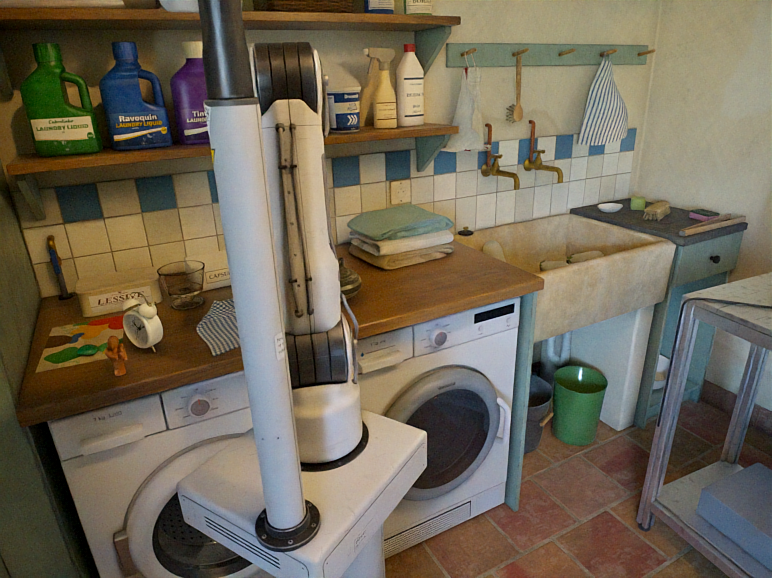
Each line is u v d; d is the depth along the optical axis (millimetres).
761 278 1545
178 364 1100
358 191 1832
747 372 1711
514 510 1847
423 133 1625
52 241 1408
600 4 2081
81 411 1003
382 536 938
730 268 2130
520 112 1978
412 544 1704
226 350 1147
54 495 1109
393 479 809
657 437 1621
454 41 1831
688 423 2279
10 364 1003
